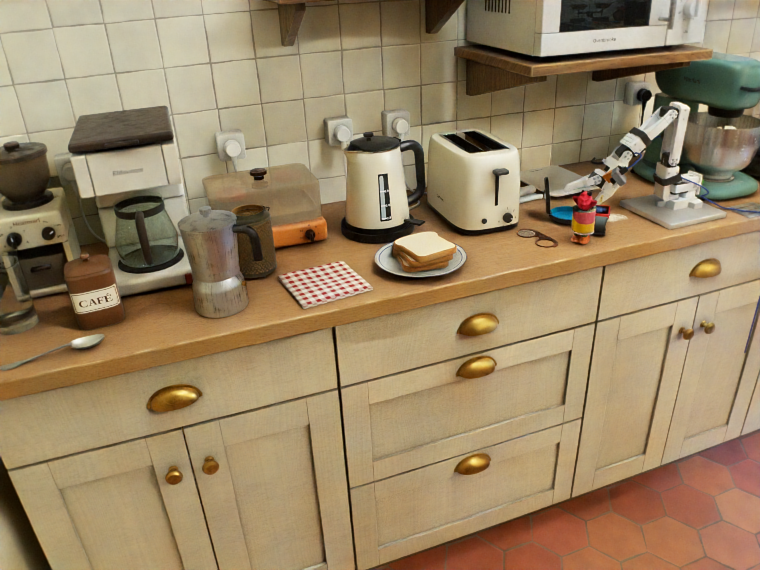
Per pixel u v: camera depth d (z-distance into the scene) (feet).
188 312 4.029
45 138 4.650
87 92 4.619
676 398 5.805
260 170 4.805
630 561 5.625
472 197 4.754
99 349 3.681
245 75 4.966
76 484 3.949
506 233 4.930
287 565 4.976
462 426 4.983
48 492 3.902
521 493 5.629
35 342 3.777
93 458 3.912
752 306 5.660
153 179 3.930
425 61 5.436
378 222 4.810
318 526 4.905
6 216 4.010
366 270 4.457
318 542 4.984
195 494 4.314
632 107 6.413
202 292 3.882
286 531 4.808
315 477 4.656
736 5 6.322
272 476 4.520
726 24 6.380
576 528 5.986
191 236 3.696
